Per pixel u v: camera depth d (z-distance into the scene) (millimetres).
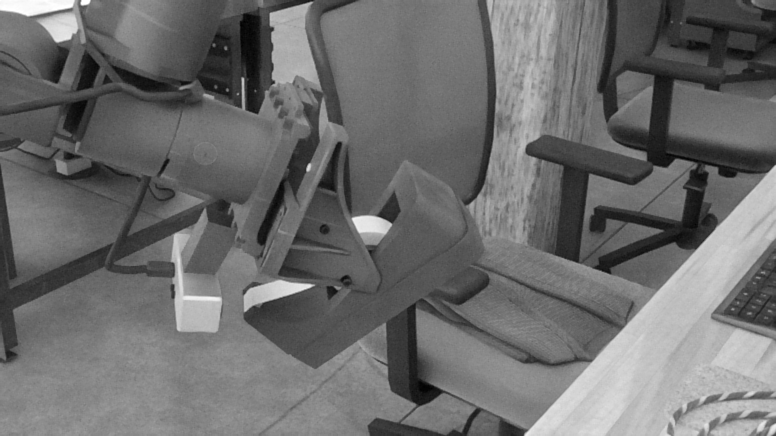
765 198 1515
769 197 1519
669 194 3424
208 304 601
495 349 1629
